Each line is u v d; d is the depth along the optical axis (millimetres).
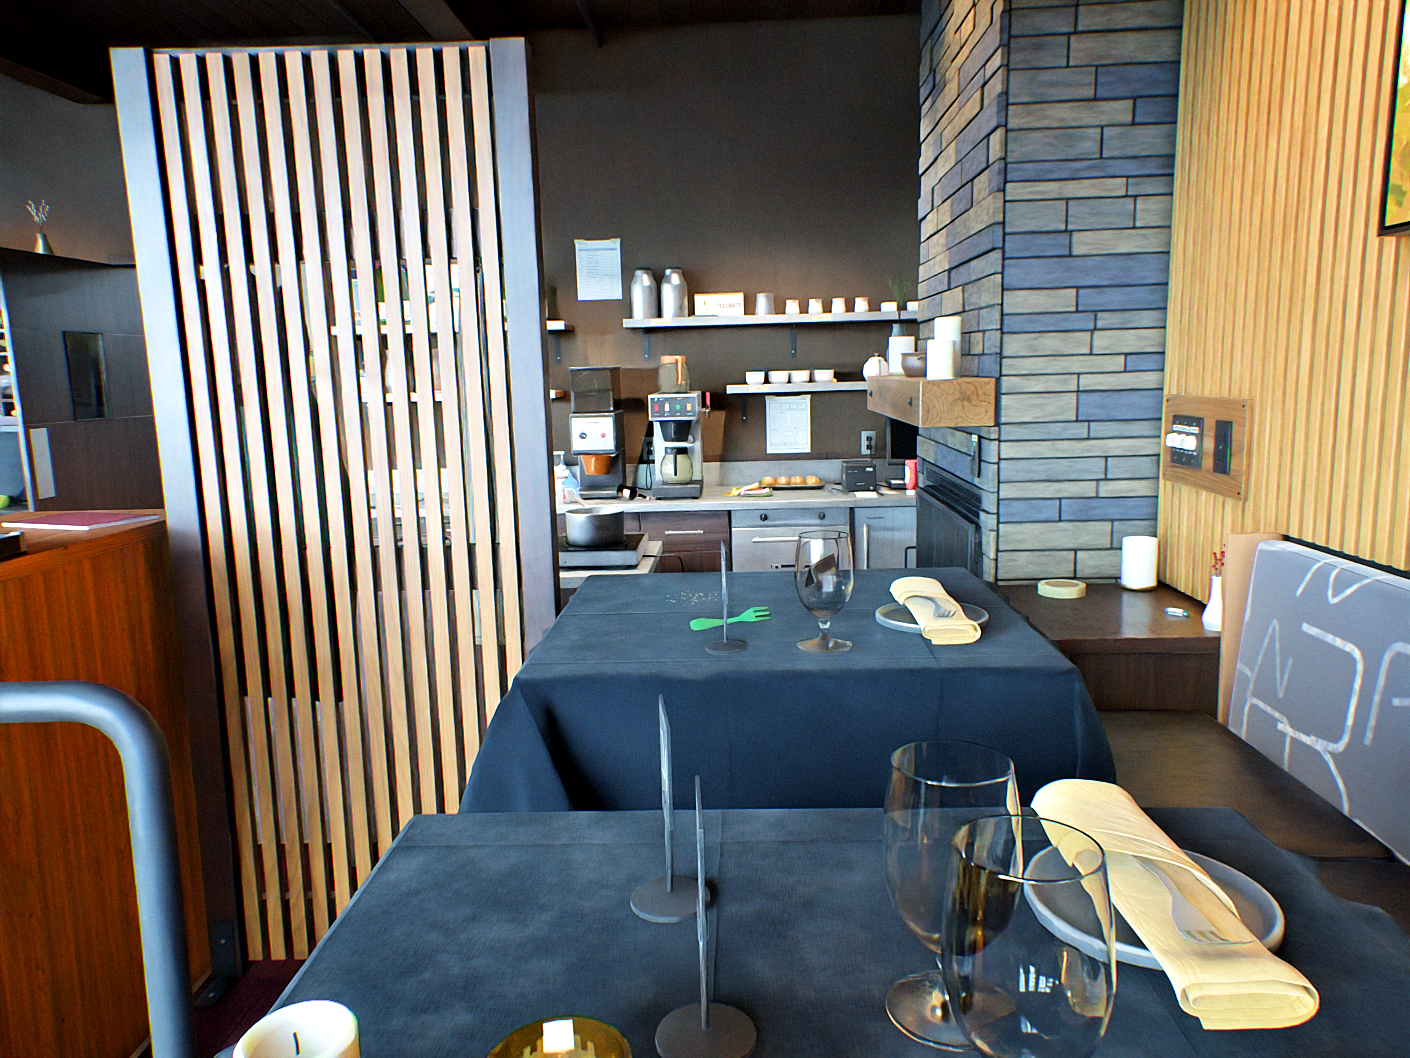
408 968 708
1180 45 2492
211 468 1895
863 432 5186
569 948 725
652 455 5240
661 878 808
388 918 773
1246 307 2161
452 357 1848
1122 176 2537
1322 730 1760
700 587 1888
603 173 5039
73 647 1708
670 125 4994
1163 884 712
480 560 1905
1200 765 1786
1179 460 2454
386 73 1796
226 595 1931
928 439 3531
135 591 1878
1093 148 2529
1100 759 1330
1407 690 1560
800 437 5204
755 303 5110
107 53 5034
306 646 1943
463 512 1892
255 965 2081
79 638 1723
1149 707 2188
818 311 4931
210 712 1957
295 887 2018
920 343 3636
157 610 1945
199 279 1855
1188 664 2170
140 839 969
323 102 1788
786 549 4657
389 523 1900
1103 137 2527
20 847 1583
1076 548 2684
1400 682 1576
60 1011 1671
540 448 1859
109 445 5033
